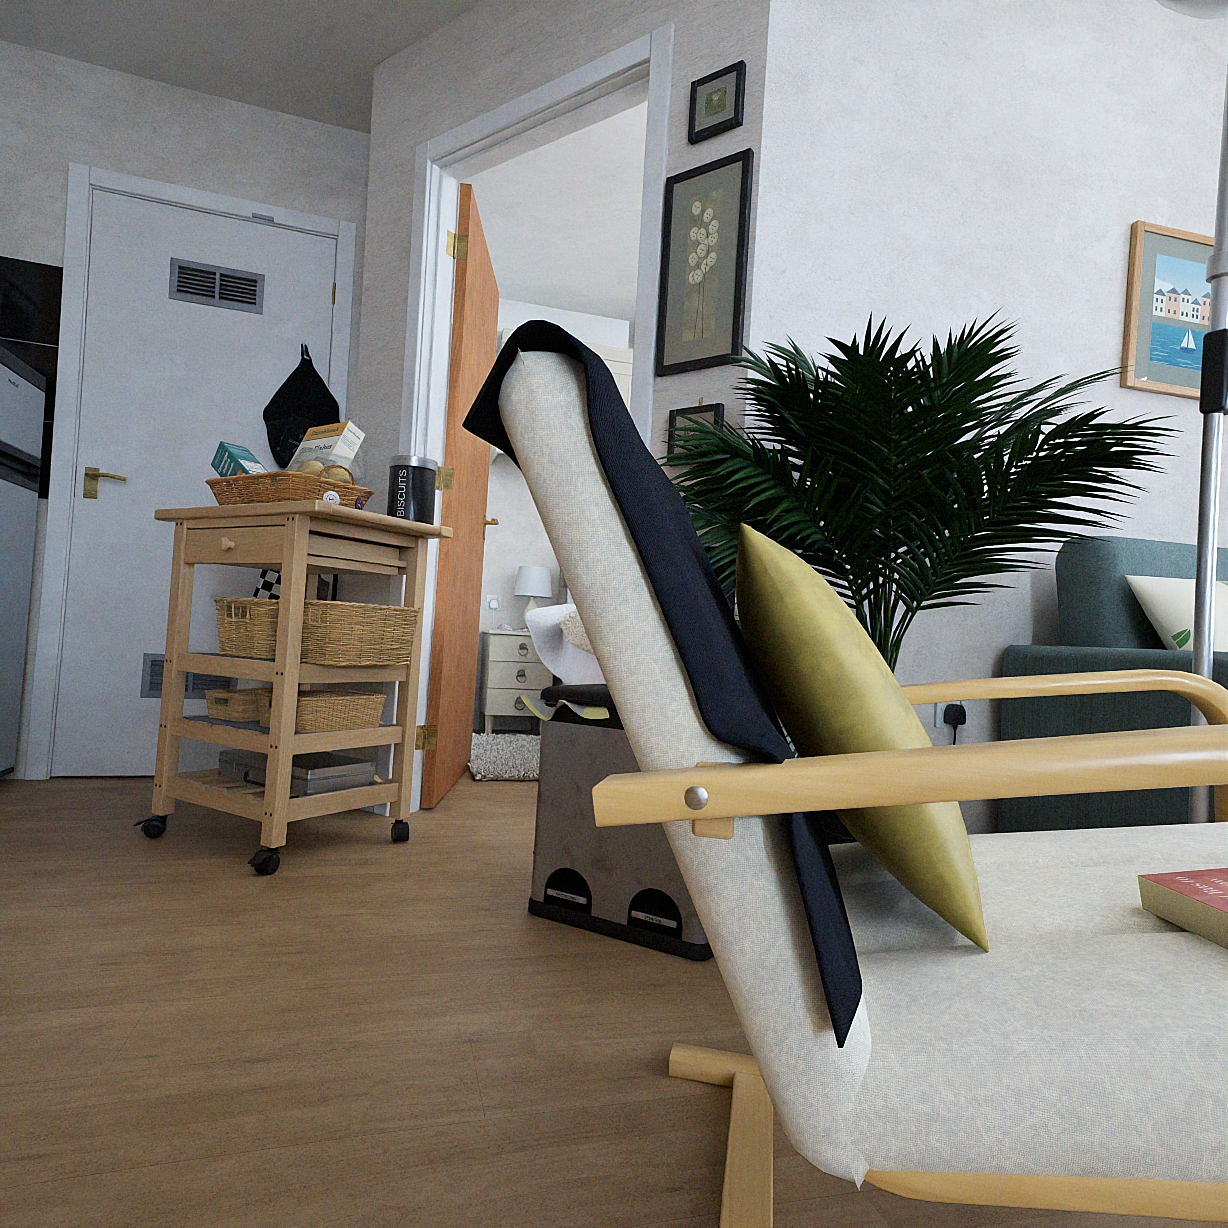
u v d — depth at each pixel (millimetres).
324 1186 824
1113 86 2052
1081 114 2024
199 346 2814
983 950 611
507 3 2281
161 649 2766
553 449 535
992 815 1926
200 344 2815
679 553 558
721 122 1817
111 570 2728
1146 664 1542
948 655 1898
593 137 2916
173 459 2785
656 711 513
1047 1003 523
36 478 2621
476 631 3202
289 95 2809
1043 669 1772
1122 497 2050
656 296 1903
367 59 2606
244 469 2030
